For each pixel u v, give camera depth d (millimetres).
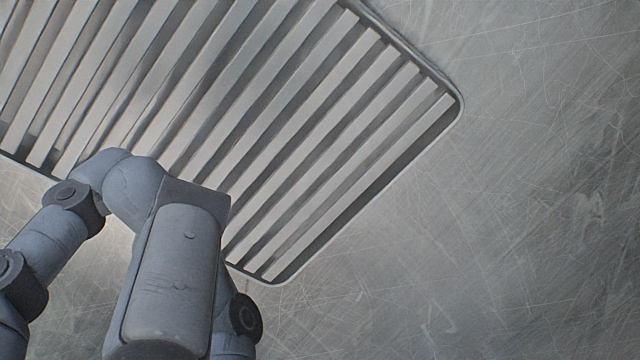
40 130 223
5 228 256
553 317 344
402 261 297
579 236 299
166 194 113
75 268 277
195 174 227
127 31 201
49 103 216
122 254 274
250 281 295
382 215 274
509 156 259
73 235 154
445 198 271
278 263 264
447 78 217
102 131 226
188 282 93
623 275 325
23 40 184
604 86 239
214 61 197
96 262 276
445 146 251
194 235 104
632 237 304
